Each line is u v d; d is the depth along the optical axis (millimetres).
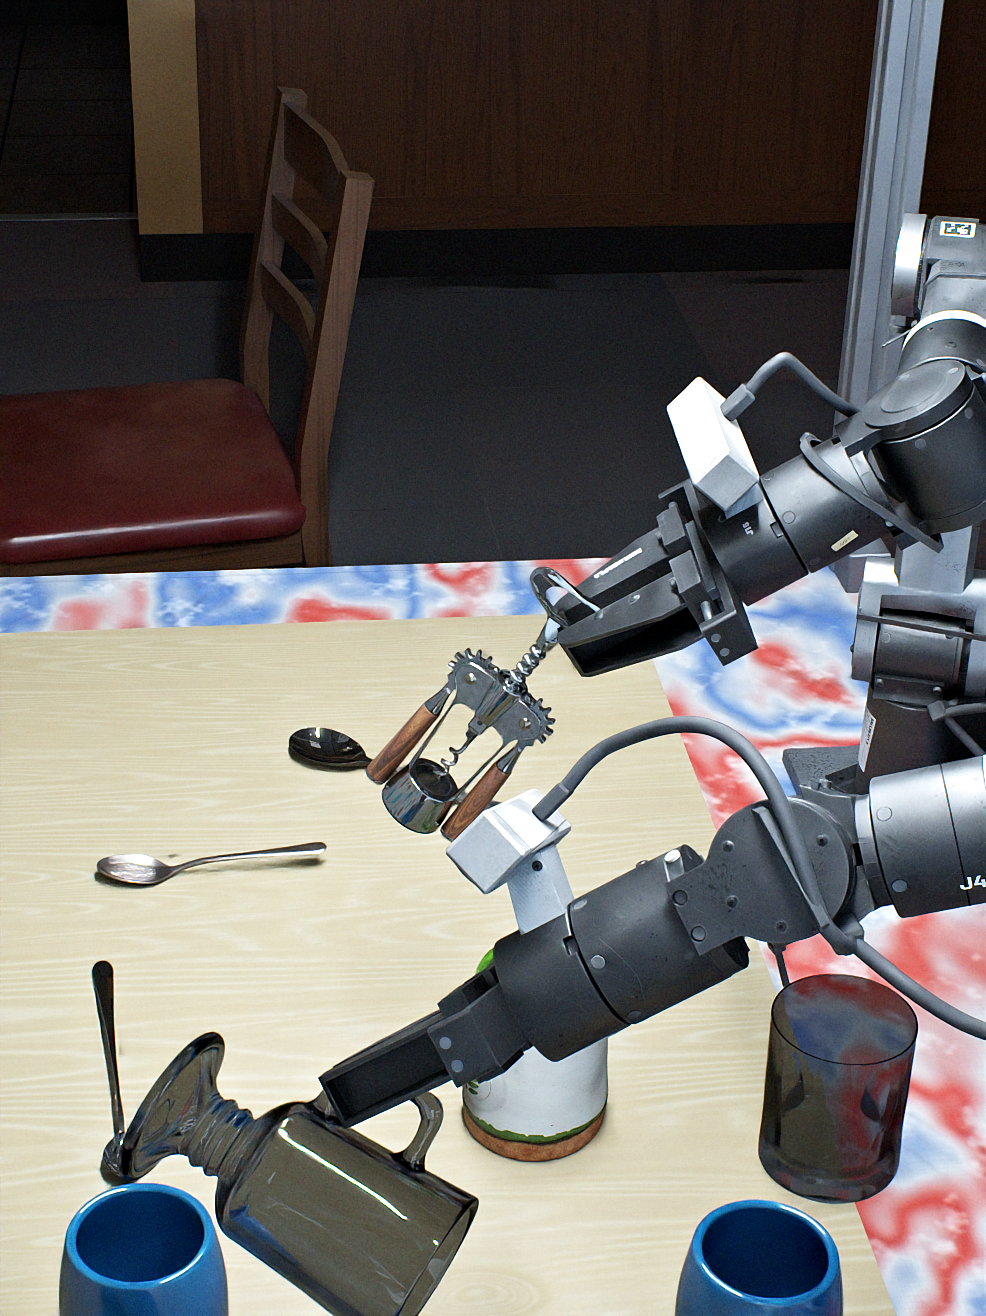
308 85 4489
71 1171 1279
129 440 2830
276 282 2867
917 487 1171
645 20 4513
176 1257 1159
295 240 2815
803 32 4566
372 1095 981
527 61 4522
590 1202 1269
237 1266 1219
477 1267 1223
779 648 1837
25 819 1587
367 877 1537
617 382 4239
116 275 4667
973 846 892
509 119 4574
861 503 1164
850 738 1718
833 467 1169
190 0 4380
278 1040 1385
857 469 1164
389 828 1590
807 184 4722
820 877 901
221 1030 1392
